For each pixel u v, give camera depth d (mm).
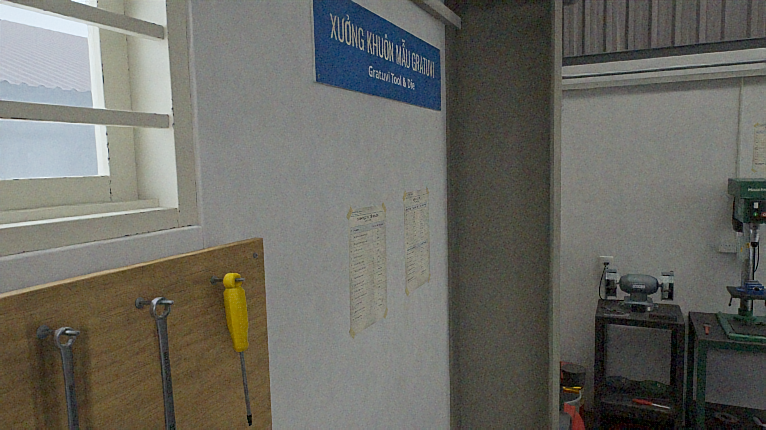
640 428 3622
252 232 917
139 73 781
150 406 673
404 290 1549
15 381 523
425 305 1714
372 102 1335
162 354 640
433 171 1761
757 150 3327
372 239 1346
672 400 3370
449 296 1931
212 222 828
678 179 3522
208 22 812
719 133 3402
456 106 1940
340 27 1168
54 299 558
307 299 1079
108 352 617
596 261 3784
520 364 1944
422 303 1688
